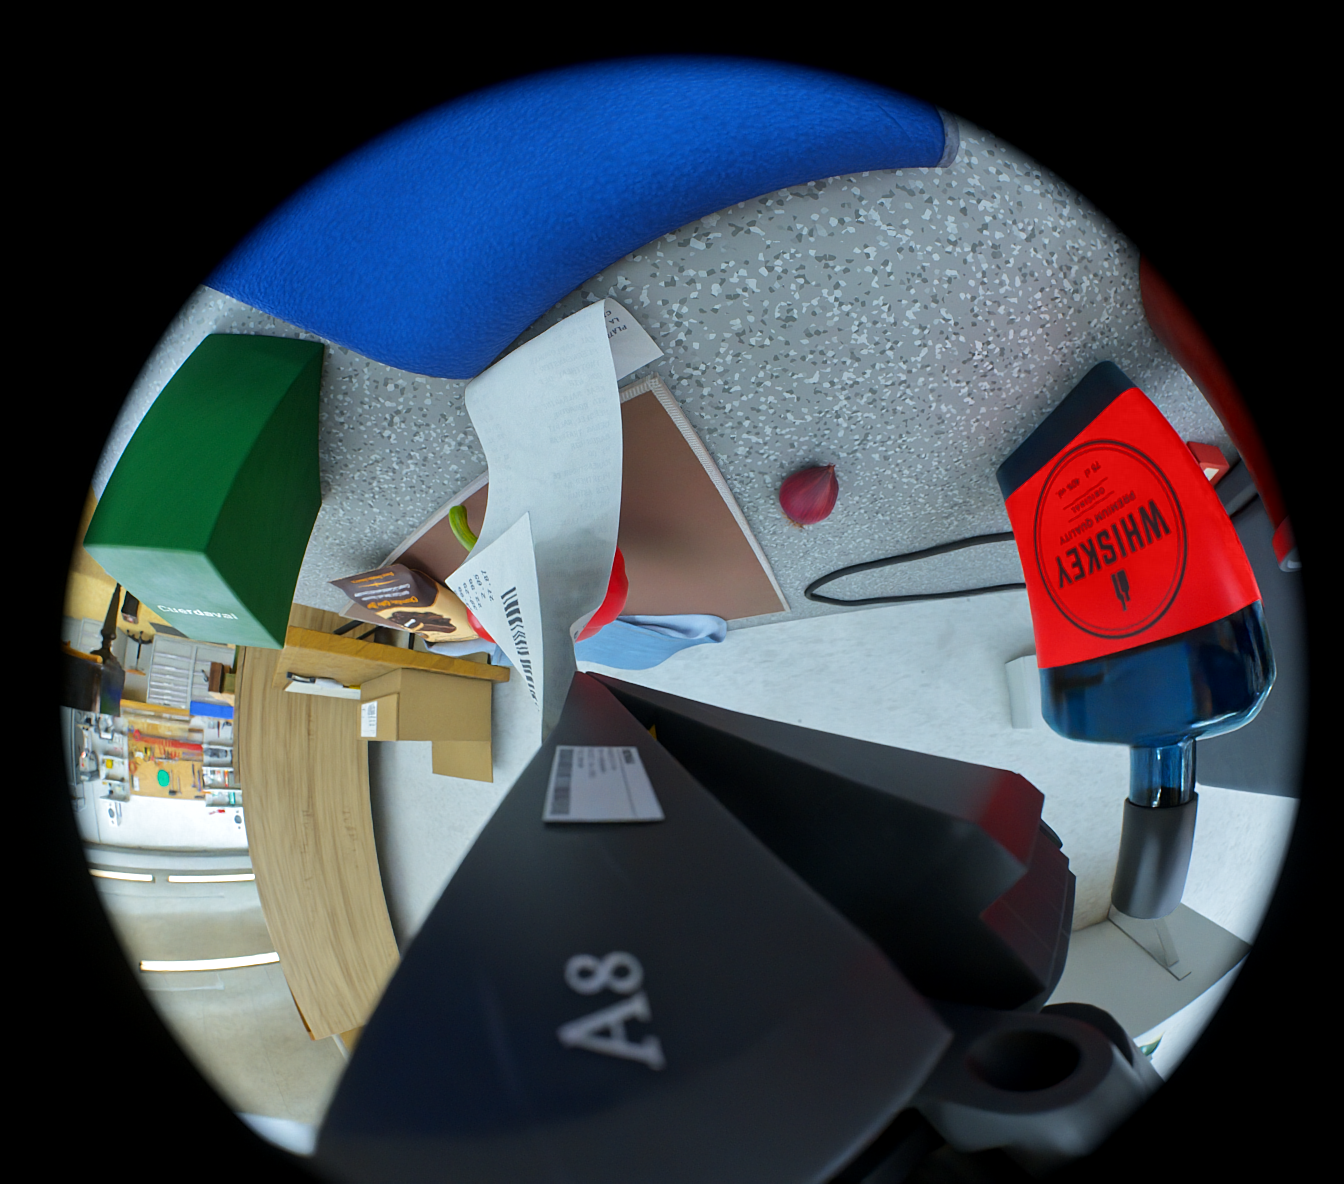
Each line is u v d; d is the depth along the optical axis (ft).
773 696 1.367
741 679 1.431
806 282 0.200
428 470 0.416
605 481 0.303
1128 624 0.223
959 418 0.343
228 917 3.284
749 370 0.327
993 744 0.985
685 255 0.179
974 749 1.017
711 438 0.450
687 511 0.619
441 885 2.255
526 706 1.941
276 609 0.287
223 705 6.396
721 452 0.480
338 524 0.458
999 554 0.732
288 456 0.193
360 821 2.302
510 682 2.029
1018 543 0.420
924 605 1.153
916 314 0.205
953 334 0.213
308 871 1.677
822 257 0.167
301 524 0.313
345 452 0.311
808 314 0.240
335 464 0.322
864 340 0.261
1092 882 0.664
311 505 0.331
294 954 1.214
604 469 0.300
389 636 3.136
